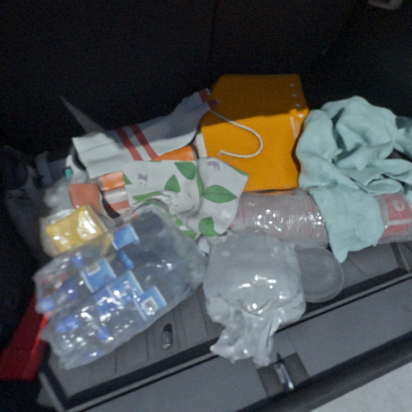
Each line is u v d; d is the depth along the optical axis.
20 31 0.517
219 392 0.473
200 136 0.796
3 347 0.564
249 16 0.644
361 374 0.468
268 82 0.764
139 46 0.623
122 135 0.749
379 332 0.534
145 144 0.759
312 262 0.675
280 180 0.688
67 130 0.785
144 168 0.708
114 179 0.706
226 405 0.460
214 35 0.662
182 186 0.750
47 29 0.529
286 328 0.570
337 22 0.747
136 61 0.655
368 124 0.685
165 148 0.743
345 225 0.608
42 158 0.695
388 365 0.479
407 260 0.681
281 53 0.784
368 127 0.686
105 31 0.568
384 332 0.533
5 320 0.522
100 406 0.463
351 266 0.668
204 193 0.628
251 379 0.485
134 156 0.718
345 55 0.801
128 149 0.742
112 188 0.706
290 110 0.754
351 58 0.792
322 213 0.610
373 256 0.686
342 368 0.493
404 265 0.653
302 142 0.684
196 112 0.696
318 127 0.680
